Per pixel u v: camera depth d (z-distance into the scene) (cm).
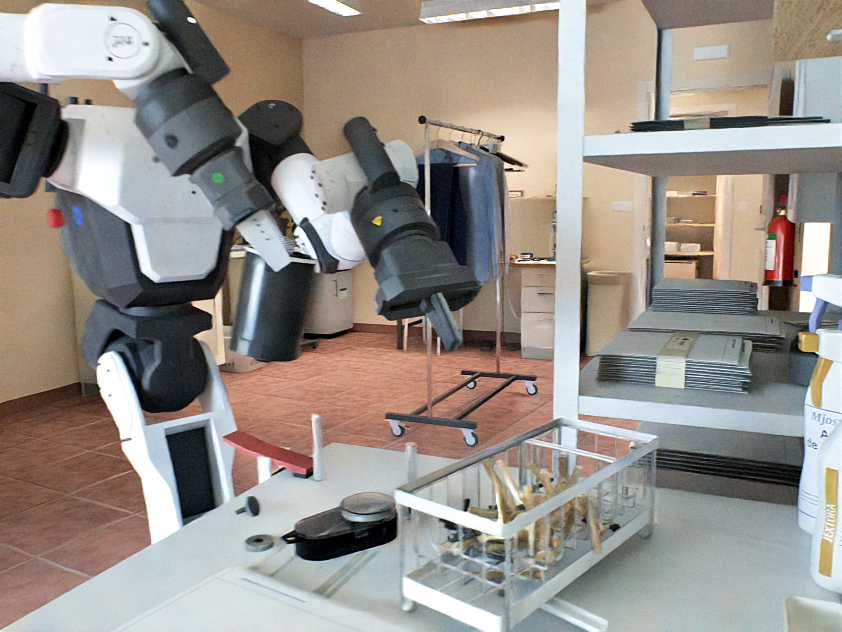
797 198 195.0
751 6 165.0
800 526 80.1
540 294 573.4
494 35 626.0
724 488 137.7
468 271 83.7
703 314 157.1
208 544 78.7
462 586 60.5
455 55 642.3
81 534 281.0
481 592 63.5
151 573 72.6
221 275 123.0
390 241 84.1
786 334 152.0
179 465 122.4
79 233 115.5
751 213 695.2
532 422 417.1
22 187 101.8
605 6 586.7
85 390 488.1
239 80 621.9
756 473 150.8
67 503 310.7
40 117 101.9
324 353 618.0
